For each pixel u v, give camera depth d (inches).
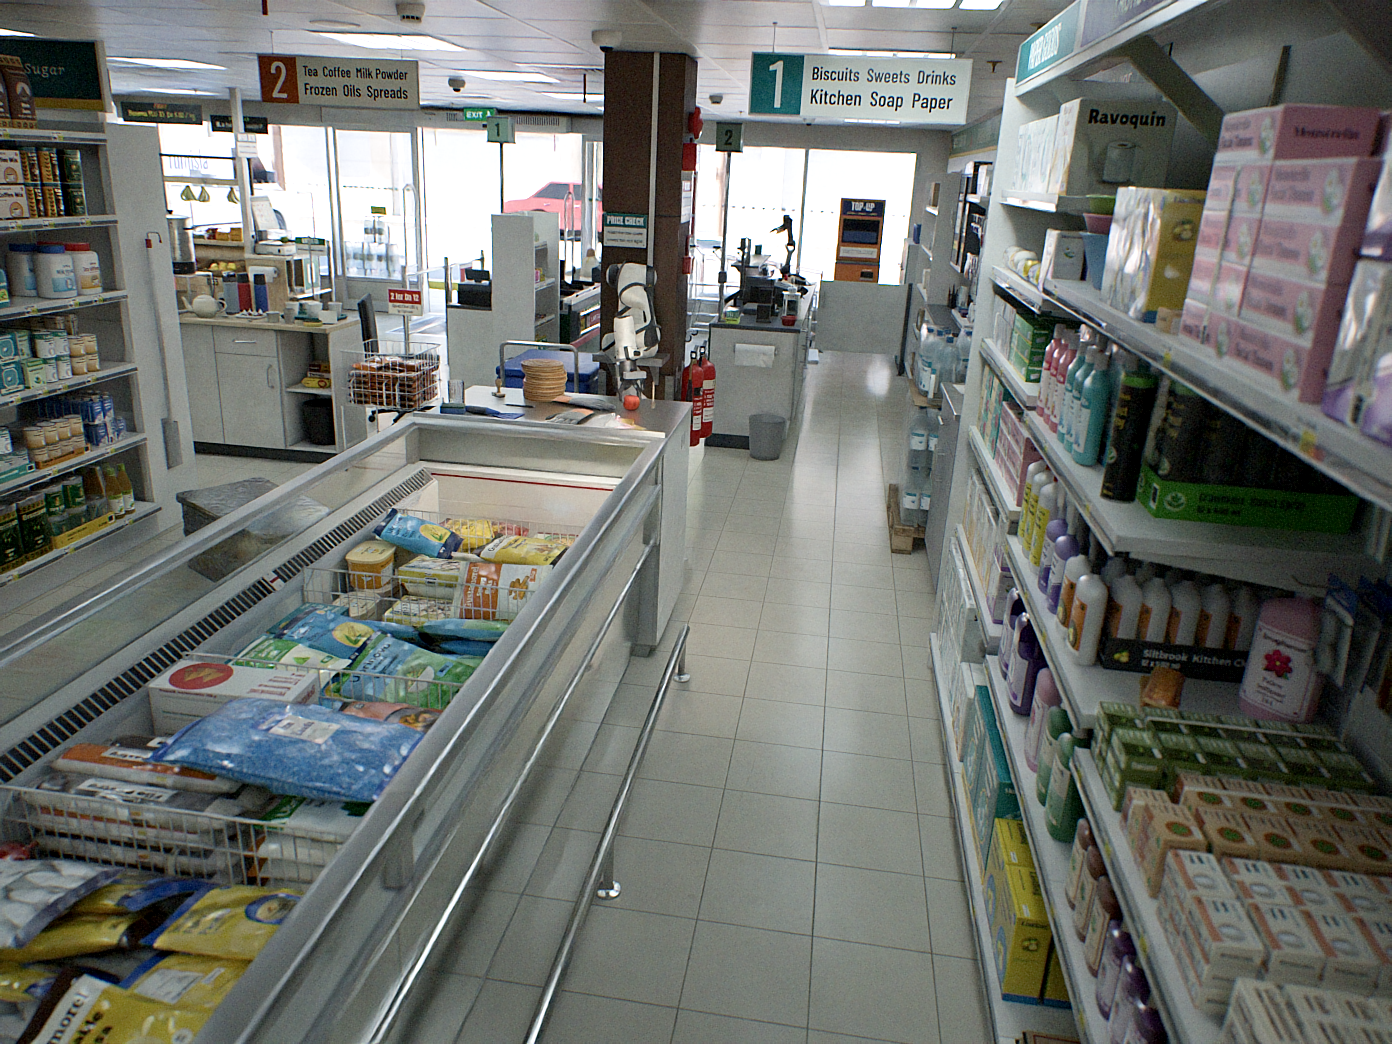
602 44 164.89
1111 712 70.36
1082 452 84.91
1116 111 96.85
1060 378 94.43
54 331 168.58
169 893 67.67
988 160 303.41
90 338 176.22
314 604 111.33
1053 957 84.90
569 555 100.15
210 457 248.94
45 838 72.87
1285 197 48.97
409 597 111.22
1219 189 57.87
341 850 56.29
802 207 448.76
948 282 319.61
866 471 264.21
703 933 101.76
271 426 244.32
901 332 389.20
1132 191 76.22
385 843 57.40
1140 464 74.70
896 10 130.64
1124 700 75.39
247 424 245.12
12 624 159.02
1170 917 55.09
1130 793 63.64
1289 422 44.40
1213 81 110.24
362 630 103.60
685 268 209.20
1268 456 70.29
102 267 183.74
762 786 126.58
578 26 161.06
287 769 72.93
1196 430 70.45
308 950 49.36
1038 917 84.05
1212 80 110.59
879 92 146.21
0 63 153.73
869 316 389.09
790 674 155.22
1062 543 88.38
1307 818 59.48
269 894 67.86
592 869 98.29
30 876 64.06
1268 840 57.24
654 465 135.19
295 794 73.26
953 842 117.65
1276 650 71.47
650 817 119.49
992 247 137.87
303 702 87.83
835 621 174.43
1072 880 74.54
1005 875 89.88
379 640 98.37
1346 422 41.16
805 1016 92.34
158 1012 55.19
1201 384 55.44
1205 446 71.58
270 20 172.31
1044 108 131.53
